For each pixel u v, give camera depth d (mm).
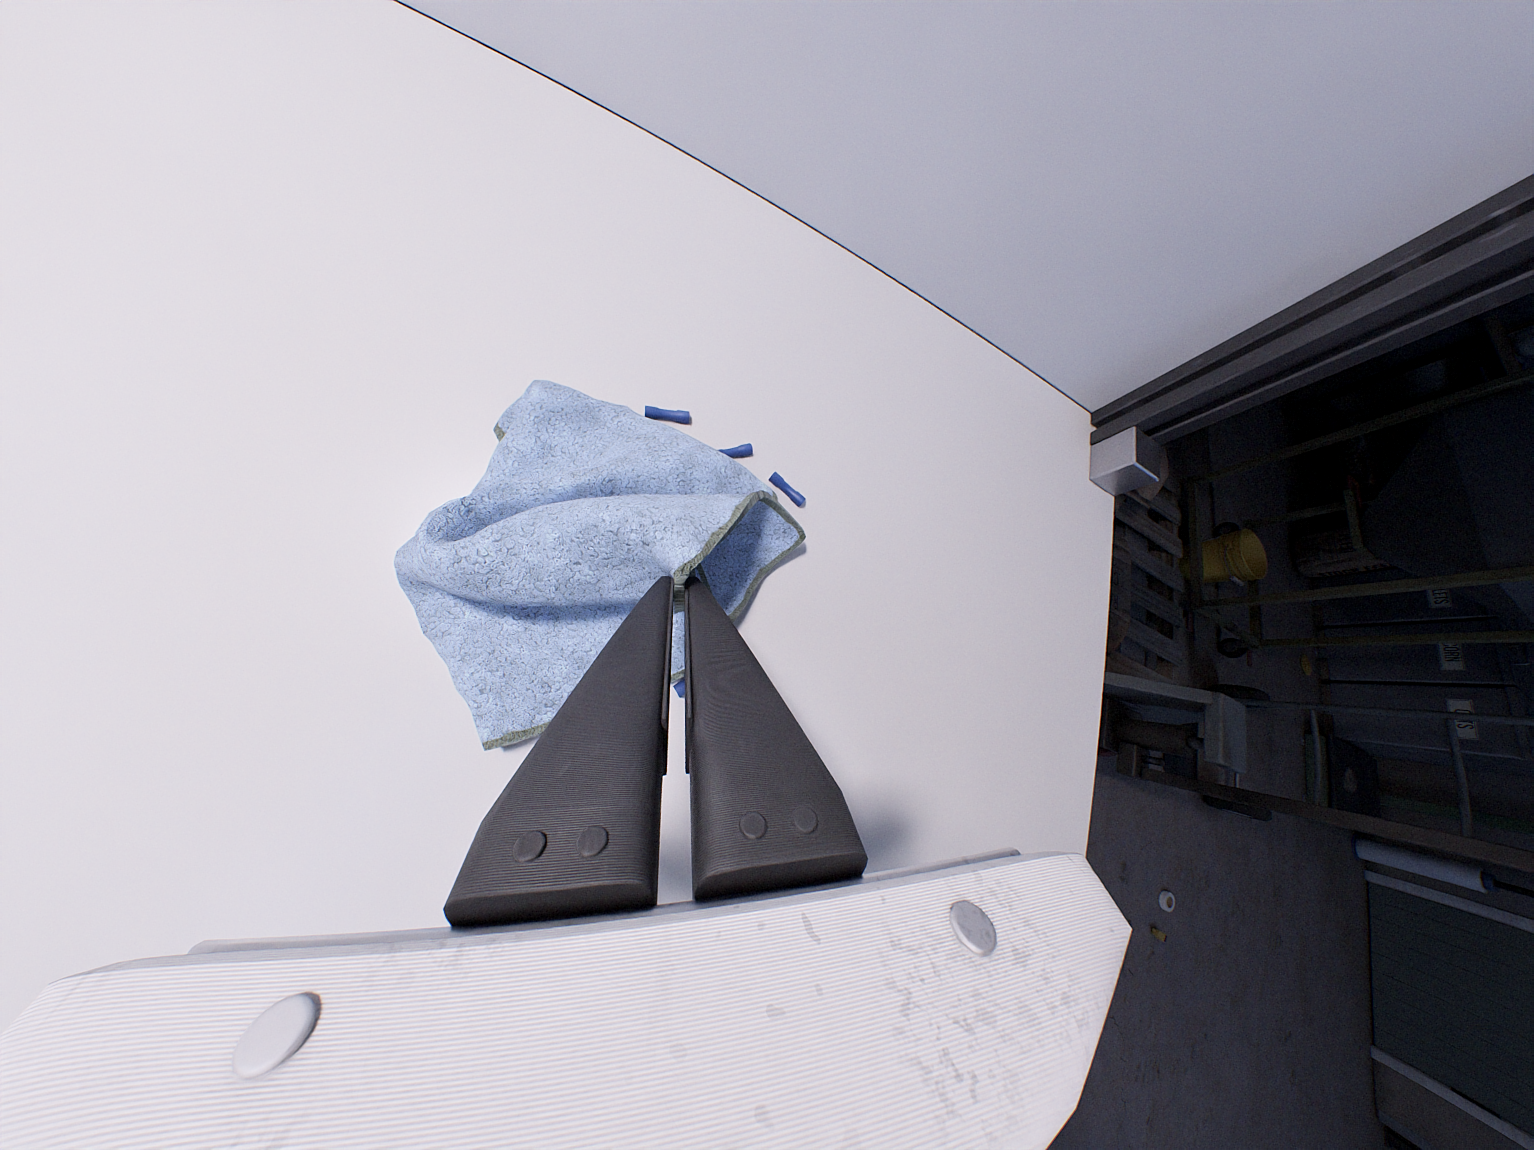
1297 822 1695
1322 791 1709
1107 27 155
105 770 126
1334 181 166
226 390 160
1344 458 2205
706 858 55
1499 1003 1386
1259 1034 1375
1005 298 282
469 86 225
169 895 125
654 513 143
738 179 269
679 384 226
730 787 65
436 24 227
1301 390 2597
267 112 187
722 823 60
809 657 216
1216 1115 1238
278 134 186
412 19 223
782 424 241
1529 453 869
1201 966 1342
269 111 187
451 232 204
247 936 130
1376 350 192
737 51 207
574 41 222
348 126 198
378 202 195
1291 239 192
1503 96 130
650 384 220
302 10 203
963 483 276
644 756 70
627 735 74
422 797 155
